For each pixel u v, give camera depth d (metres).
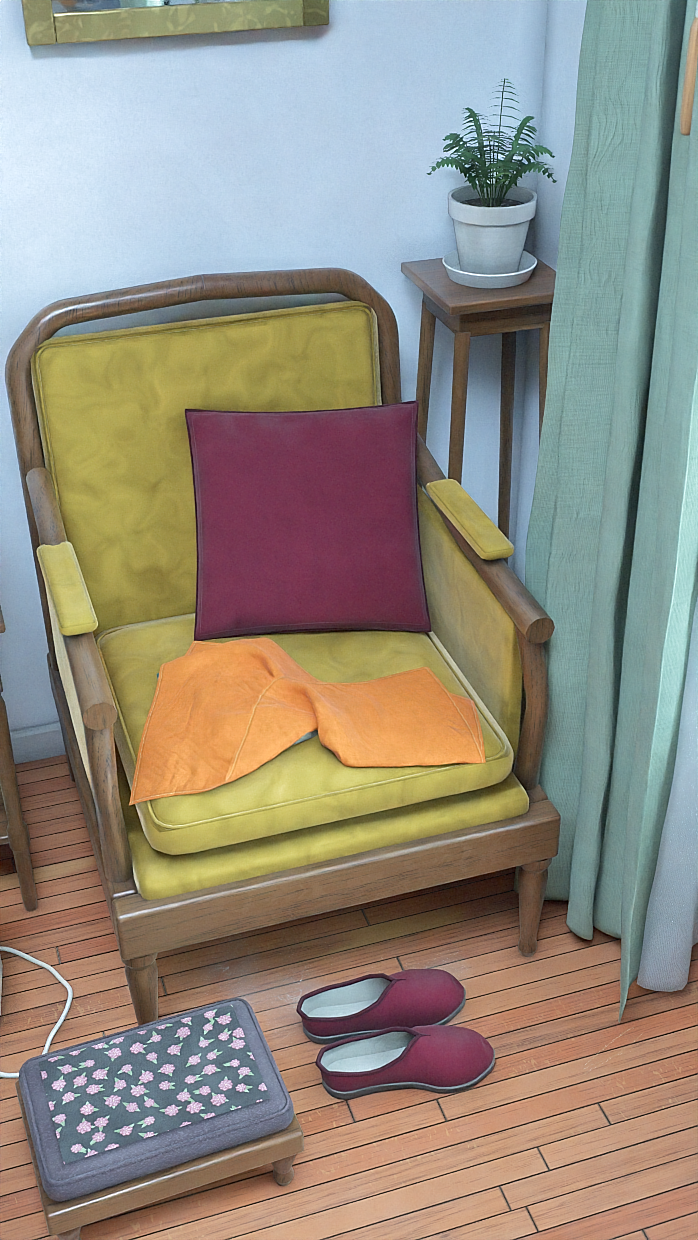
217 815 1.929
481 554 2.081
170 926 1.952
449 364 2.559
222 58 2.162
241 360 2.302
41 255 2.228
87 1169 1.745
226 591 2.218
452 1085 2.023
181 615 2.366
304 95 2.230
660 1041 2.104
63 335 2.306
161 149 2.203
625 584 1.984
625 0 1.576
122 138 2.176
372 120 2.285
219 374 2.298
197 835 1.911
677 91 1.545
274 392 2.336
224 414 2.274
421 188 2.370
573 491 1.909
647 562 1.856
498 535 2.103
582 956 2.252
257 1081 1.845
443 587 2.293
